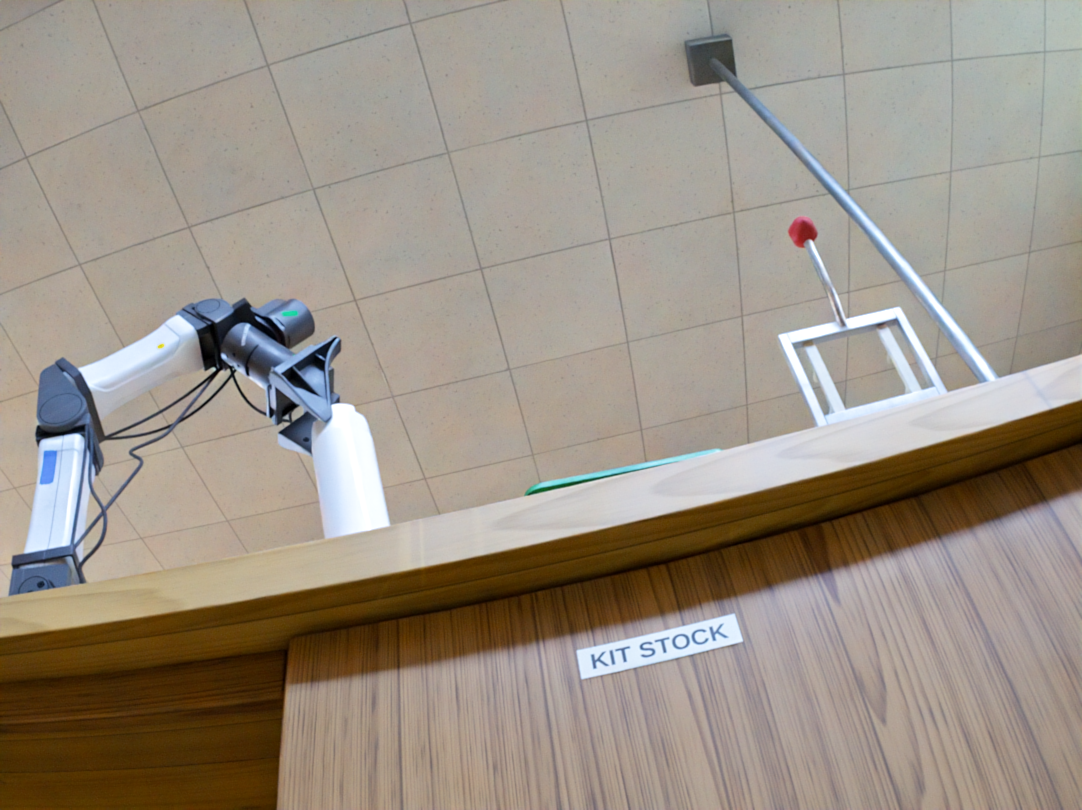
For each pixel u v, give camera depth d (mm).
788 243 2015
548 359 2193
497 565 474
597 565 480
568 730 407
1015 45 1667
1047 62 1690
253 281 1986
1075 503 414
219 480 2381
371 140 1789
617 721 404
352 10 1600
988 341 2253
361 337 2111
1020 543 409
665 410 2329
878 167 1886
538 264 2015
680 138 1828
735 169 1882
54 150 1717
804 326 2179
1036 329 2236
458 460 2391
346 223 1911
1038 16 1613
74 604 509
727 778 365
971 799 316
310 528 2526
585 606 463
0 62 1564
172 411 2213
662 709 403
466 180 1866
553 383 2243
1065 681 340
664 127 1809
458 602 493
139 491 2390
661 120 1798
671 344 2189
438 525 493
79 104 1658
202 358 1094
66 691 519
